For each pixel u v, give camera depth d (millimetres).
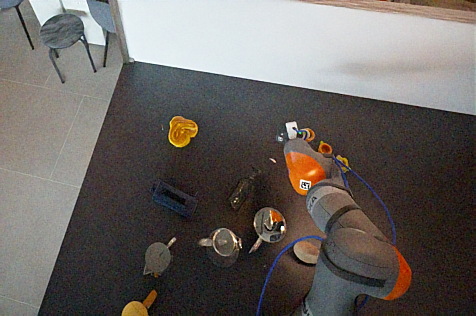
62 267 1554
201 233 1613
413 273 1496
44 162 2560
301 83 2011
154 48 2052
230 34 1822
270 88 2040
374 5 1462
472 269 1497
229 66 2032
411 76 1777
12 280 2141
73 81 2955
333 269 947
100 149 1862
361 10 1528
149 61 2164
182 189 1729
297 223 1623
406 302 1439
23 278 2145
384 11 1466
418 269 1504
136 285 1505
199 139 1875
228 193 1711
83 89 2906
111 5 1797
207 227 1627
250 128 1901
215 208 1673
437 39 1562
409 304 1435
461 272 1492
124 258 1566
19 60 3101
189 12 1762
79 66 3042
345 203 1126
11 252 2229
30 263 2190
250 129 1898
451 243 1556
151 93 2048
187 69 2136
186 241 1596
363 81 1884
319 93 2010
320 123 1904
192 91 2046
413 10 1439
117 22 1890
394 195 1679
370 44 1669
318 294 988
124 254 1575
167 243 1594
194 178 1758
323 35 1689
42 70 3031
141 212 1674
